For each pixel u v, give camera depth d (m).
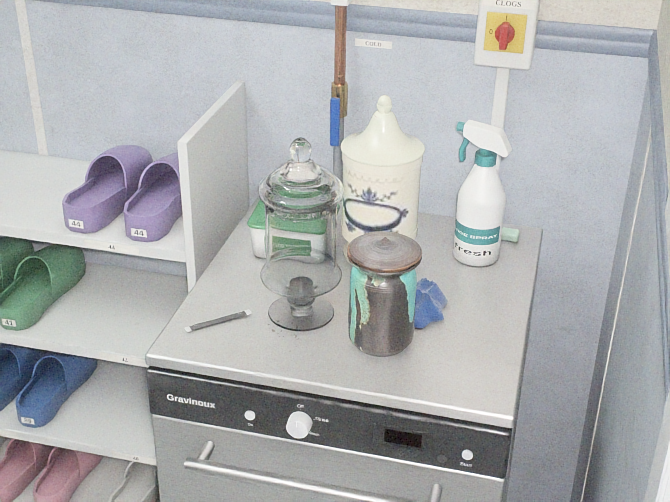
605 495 1.427
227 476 1.488
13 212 1.920
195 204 1.765
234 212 1.988
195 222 1.778
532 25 1.679
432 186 1.955
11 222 1.885
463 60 1.813
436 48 1.815
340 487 1.459
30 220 1.893
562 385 2.110
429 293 1.595
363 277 1.439
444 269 1.720
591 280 1.970
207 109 1.997
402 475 1.480
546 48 1.760
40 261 2.203
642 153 1.618
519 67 1.720
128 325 2.047
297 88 1.924
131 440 2.128
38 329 2.031
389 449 1.456
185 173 1.713
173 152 2.068
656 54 1.591
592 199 1.884
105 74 2.017
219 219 1.904
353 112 1.920
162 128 2.046
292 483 1.467
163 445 1.577
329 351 1.507
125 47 1.975
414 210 1.679
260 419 1.492
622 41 1.720
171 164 1.894
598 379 1.888
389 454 1.461
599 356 1.948
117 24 1.955
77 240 1.849
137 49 1.971
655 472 0.902
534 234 1.832
